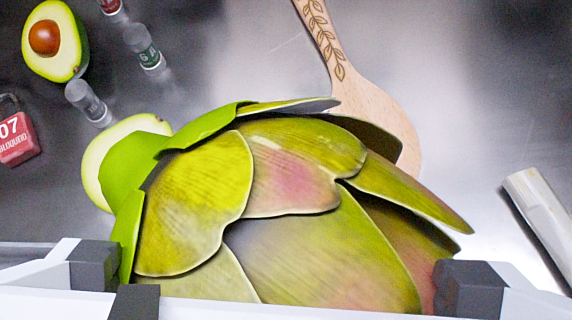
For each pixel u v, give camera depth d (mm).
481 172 445
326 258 131
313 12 518
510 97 455
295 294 130
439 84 477
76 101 522
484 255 427
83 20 624
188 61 564
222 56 553
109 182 182
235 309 93
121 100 576
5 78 635
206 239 134
